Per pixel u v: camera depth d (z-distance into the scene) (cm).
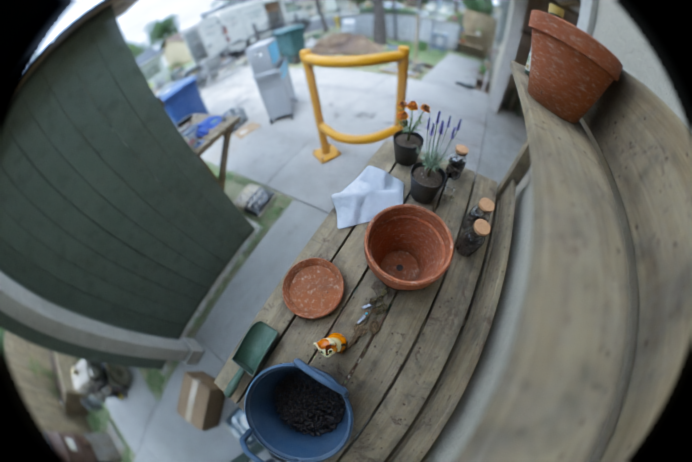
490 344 39.9
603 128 12.5
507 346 32.7
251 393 32.8
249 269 154.2
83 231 49.5
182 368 117.2
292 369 40.1
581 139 14.8
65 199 36.3
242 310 138.8
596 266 8.0
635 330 5.9
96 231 56.8
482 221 45.9
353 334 48.3
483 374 35.1
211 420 90.1
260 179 201.4
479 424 6.8
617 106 8.1
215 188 119.9
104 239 62.1
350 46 424.1
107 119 43.4
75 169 37.6
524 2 77.0
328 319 50.7
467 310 51.9
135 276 85.0
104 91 34.9
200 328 133.3
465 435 25.5
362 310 51.0
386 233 50.2
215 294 147.3
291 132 237.5
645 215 5.9
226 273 154.7
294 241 162.2
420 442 28.9
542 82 15.9
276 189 191.5
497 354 34.6
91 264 56.5
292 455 26.3
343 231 62.5
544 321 7.5
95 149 44.0
